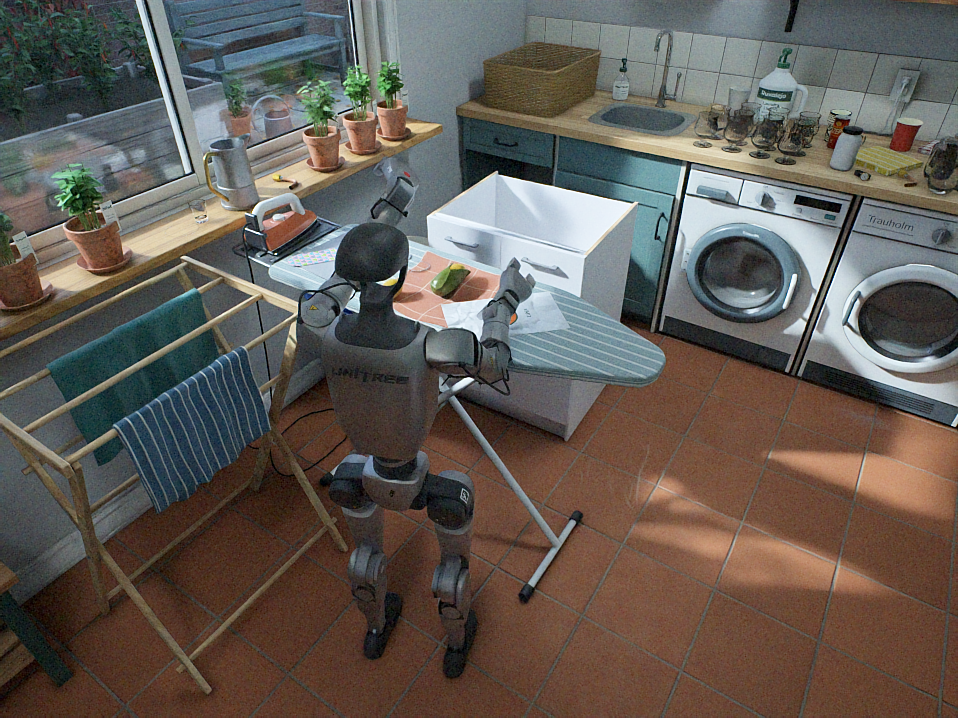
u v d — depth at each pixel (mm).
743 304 2797
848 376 2684
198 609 1963
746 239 2590
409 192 1337
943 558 2088
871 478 2362
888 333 2752
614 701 1738
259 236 1886
